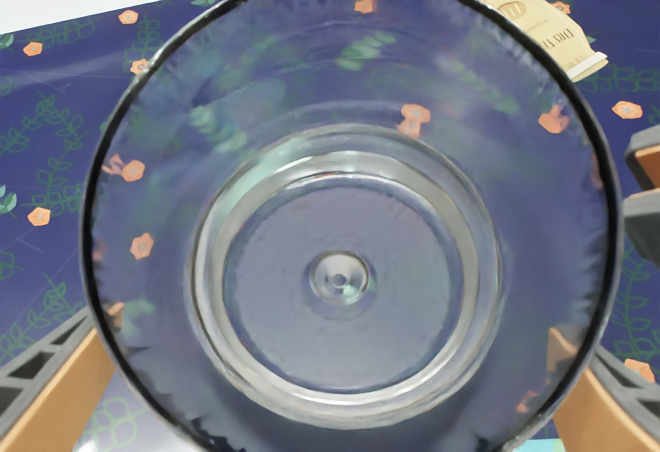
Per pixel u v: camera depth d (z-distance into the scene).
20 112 0.687
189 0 0.713
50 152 0.652
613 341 0.445
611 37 0.576
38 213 0.620
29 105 0.689
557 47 0.561
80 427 0.105
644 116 0.528
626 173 0.506
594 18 0.591
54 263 0.589
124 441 0.498
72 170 0.635
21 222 0.619
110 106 0.664
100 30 0.720
